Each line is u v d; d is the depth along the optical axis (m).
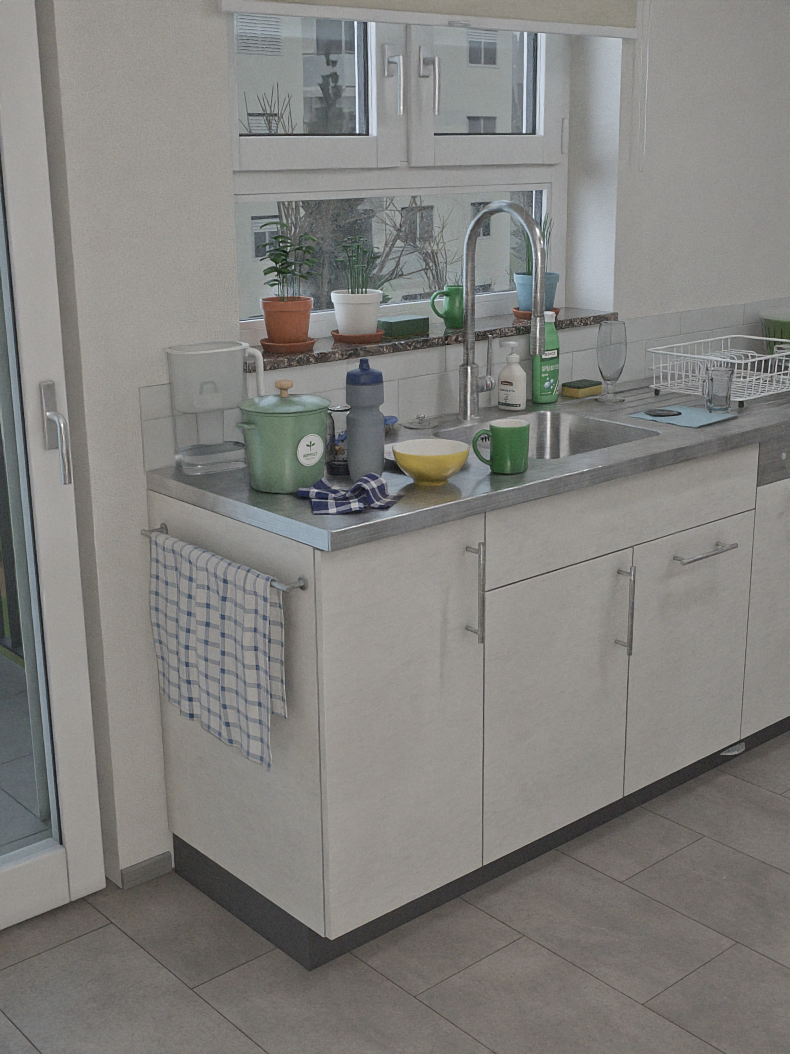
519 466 2.610
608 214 3.487
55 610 2.620
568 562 2.717
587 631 2.804
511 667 2.666
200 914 2.759
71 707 2.690
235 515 2.452
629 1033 2.374
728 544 3.032
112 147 2.495
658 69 3.461
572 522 2.699
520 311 3.394
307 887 2.508
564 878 2.878
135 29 2.477
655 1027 2.389
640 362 3.645
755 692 3.299
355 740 2.419
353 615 2.353
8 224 2.407
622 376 3.606
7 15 2.320
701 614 3.073
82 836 2.770
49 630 2.621
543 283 2.904
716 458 2.986
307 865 2.493
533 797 2.798
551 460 2.724
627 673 2.929
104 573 2.671
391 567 2.391
